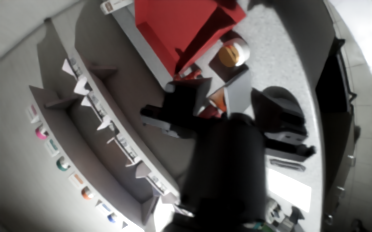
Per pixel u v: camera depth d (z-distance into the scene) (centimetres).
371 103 37.0
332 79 43.8
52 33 53.3
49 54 53.7
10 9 30.3
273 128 9.4
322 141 19.2
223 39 28.3
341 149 39.3
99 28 61.9
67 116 56.6
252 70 27.0
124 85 67.1
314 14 26.6
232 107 29.7
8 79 45.3
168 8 35.3
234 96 28.3
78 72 43.4
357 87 41.4
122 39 66.0
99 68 51.2
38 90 40.6
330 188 32.2
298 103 20.3
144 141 70.1
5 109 45.1
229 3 19.6
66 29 55.9
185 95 10.9
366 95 38.2
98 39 62.2
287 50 16.8
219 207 5.3
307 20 23.7
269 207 49.6
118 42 65.5
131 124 68.3
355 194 59.3
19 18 36.7
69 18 55.8
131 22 63.0
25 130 49.9
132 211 54.6
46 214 51.1
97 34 61.8
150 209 61.3
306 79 16.5
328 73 44.5
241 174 5.4
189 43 40.4
